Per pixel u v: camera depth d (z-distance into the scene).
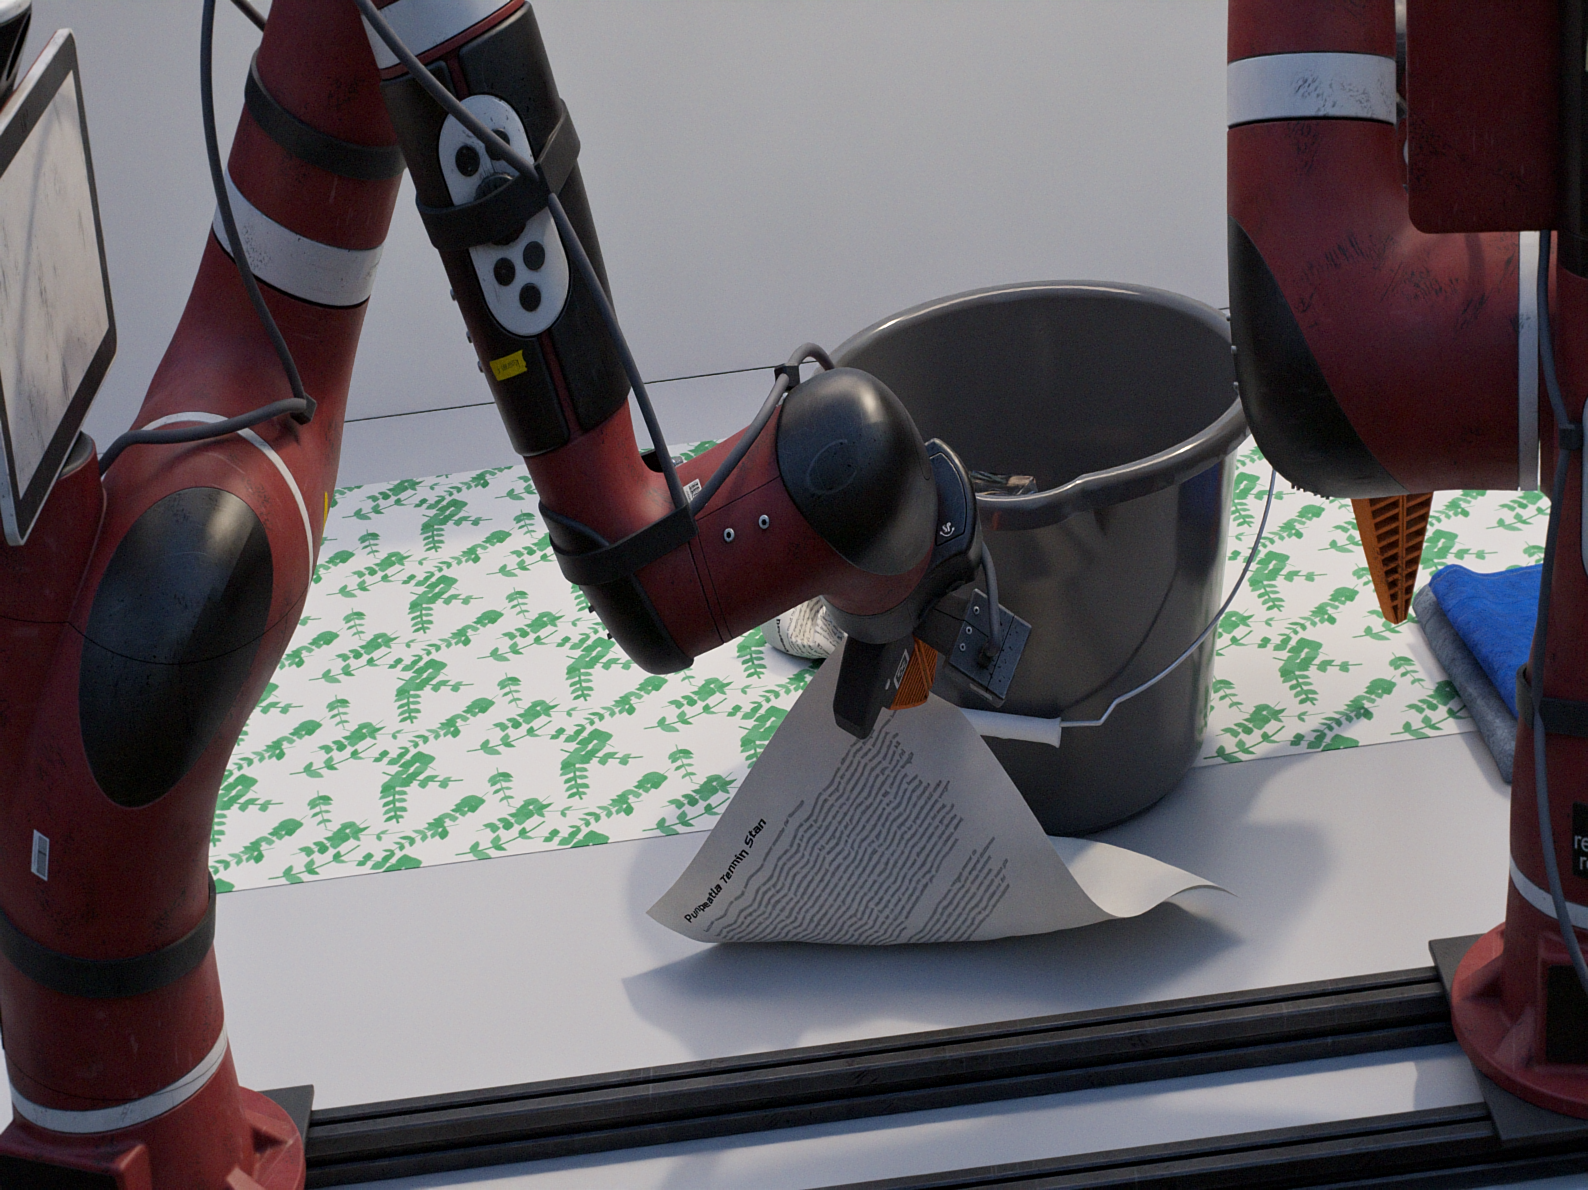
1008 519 2.133
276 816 2.454
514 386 1.759
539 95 1.738
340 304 1.956
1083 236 3.072
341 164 1.912
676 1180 2.008
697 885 2.179
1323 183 1.915
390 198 1.955
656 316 3.079
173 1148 1.900
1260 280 1.931
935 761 2.148
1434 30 1.824
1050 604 2.199
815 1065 2.036
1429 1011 2.033
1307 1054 2.039
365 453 3.029
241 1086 2.053
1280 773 2.348
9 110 1.741
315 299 1.944
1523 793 1.914
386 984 2.237
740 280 3.071
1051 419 2.464
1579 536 1.843
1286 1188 1.911
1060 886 2.115
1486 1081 1.933
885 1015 2.138
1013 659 1.948
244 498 1.833
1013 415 2.465
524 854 2.367
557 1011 2.185
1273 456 1.954
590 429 1.763
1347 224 1.912
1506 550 2.606
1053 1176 1.920
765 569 1.784
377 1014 2.206
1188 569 2.237
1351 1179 1.912
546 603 2.714
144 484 1.828
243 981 2.261
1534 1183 1.912
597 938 2.258
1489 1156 1.913
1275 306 1.923
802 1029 2.134
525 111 1.730
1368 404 1.903
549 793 2.438
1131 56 3.019
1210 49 3.020
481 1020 2.185
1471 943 2.059
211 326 1.951
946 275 3.078
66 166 1.843
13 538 1.702
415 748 2.522
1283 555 2.641
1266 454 1.961
